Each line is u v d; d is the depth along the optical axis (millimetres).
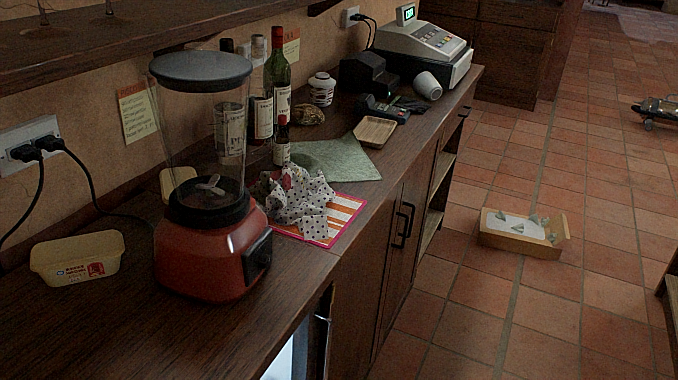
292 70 1668
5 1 755
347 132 1398
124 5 908
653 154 3774
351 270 1135
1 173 802
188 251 778
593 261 2526
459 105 1841
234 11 932
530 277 2377
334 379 1272
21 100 823
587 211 2959
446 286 2277
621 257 2575
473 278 2340
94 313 787
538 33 4063
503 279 2351
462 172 3275
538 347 1994
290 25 1575
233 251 783
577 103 4686
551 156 3600
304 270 916
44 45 660
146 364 711
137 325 772
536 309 2187
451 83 1845
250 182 1178
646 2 11226
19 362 696
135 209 1046
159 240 797
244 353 741
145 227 994
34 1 797
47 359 704
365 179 1228
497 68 4324
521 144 3746
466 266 2418
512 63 4254
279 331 784
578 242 2665
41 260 800
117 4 912
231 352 741
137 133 1084
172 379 692
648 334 2104
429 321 2076
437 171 2262
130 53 726
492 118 4174
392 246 1443
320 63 1855
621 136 4044
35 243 922
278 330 785
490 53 4293
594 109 4576
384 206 1175
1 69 568
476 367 1884
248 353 742
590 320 2151
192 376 699
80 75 915
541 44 4094
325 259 949
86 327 761
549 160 3538
